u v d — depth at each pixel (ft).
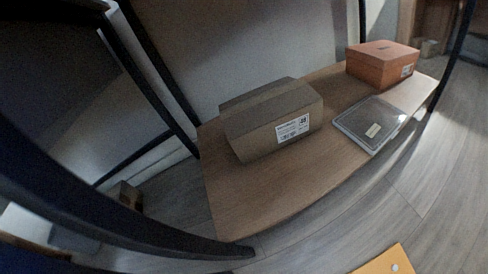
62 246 0.946
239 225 0.894
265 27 1.559
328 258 0.890
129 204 1.672
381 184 1.094
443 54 1.899
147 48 1.114
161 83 1.575
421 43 1.959
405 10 1.523
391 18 1.812
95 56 0.694
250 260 1.094
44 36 0.249
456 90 1.126
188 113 1.755
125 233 0.249
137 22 0.908
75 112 0.653
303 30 1.705
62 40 0.375
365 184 1.178
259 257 1.094
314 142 1.146
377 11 1.659
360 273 0.668
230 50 1.634
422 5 1.562
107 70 0.832
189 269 1.137
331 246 0.950
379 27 1.924
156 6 0.997
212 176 1.258
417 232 0.638
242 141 1.052
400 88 1.156
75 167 1.582
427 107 1.303
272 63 1.924
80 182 0.195
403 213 0.812
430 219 0.624
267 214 0.891
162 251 0.347
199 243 0.529
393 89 1.190
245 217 0.922
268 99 1.109
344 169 0.898
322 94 1.532
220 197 1.090
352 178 1.281
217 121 1.825
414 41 2.145
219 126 1.735
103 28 0.760
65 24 0.378
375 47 1.258
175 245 0.394
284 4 1.396
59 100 0.372
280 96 1.095
